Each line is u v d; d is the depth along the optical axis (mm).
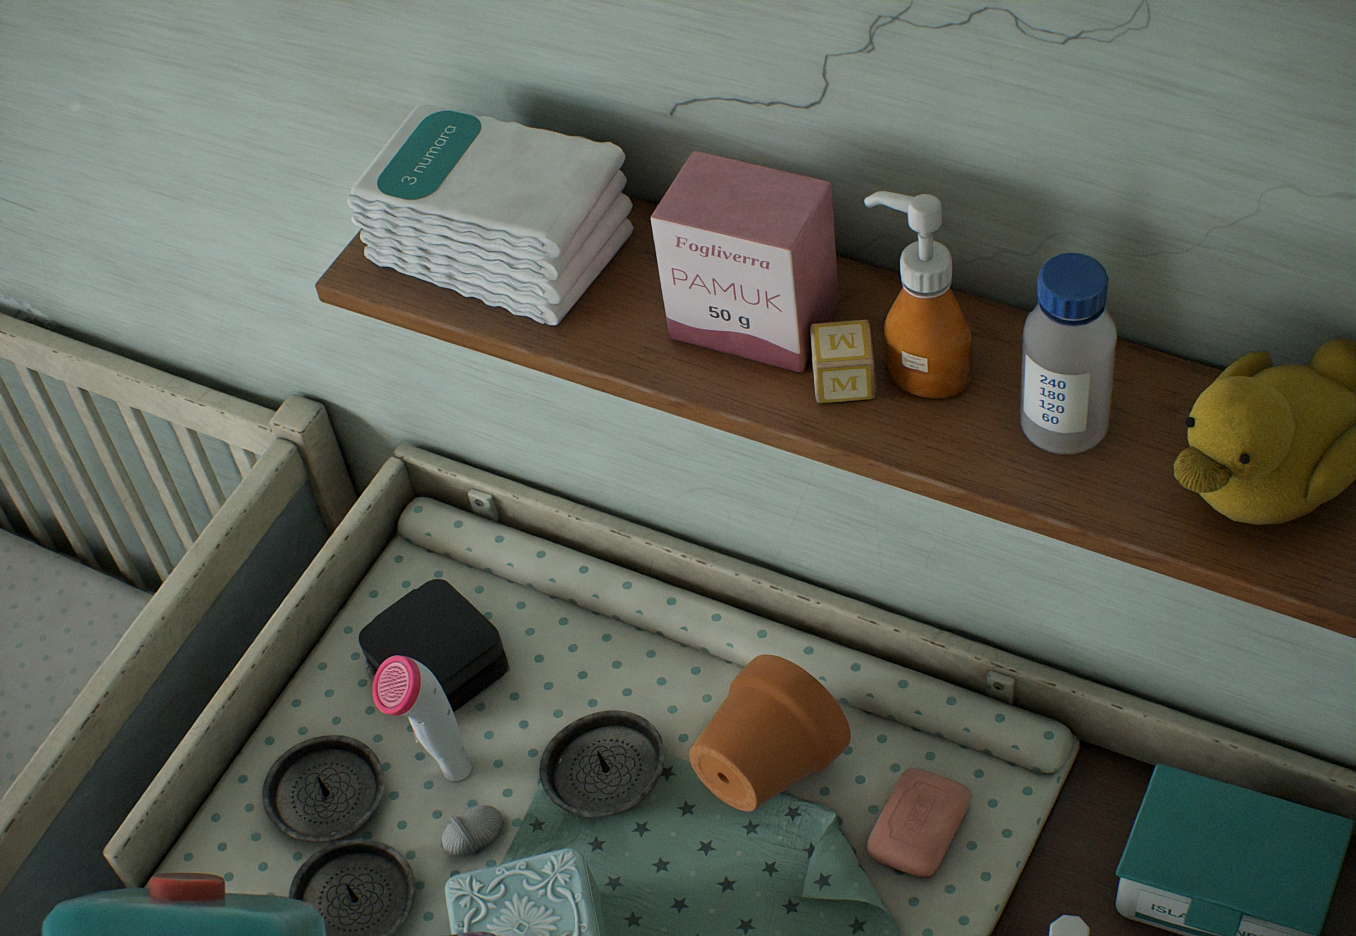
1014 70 1248
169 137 1763
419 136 1461
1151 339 1372
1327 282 1250
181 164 1787
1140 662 1666
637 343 1423
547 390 1783
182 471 2272
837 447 1345
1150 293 1339
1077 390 1266
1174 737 1677
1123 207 1291
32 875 1784
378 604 1900
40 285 2100
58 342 2113
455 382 1846
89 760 1807
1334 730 1605
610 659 1834
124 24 1663
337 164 1674
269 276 1861
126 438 2280
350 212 1718
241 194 1778
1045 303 1233
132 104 1751
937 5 1237
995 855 1666
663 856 1700
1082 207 1310
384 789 1771
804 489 1710
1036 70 1239
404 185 1429
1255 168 1210
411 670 1640
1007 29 1225
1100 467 1311
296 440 1971
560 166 1423
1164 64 1184
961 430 1343
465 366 1817
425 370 1855
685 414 1394
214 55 1637
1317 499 1219
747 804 1671
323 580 1873
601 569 1868
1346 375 1249
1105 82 1219
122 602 2442
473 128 1460
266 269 1854
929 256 1282
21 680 2382
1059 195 1312
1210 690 1648
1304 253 1242
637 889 1683
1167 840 1591
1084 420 1290
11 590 2472
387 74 1550
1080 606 1647
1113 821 1700
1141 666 1669
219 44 1622
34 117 1847
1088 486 1302
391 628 1814
